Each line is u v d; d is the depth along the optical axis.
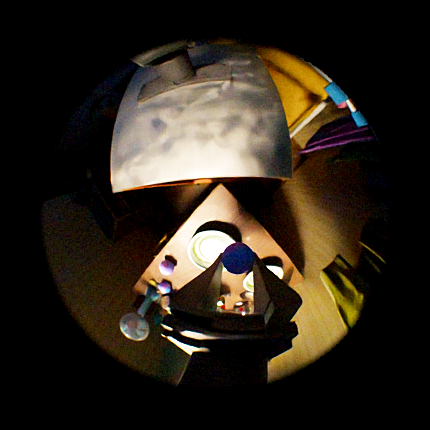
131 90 0.077
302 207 0.453
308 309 0.133
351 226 0.151
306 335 0.070
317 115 0.260
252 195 0.721
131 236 0.788
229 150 0.129
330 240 0.215
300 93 0.103
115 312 0.248
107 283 0.348
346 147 0.142
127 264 0.582
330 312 0.070
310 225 0.342
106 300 0.259
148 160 0.140
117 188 0.160
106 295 0.283
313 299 0.145
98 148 0.834
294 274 0.210
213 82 0.086
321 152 0.491
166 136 0.127
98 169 0.530
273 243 0.185
